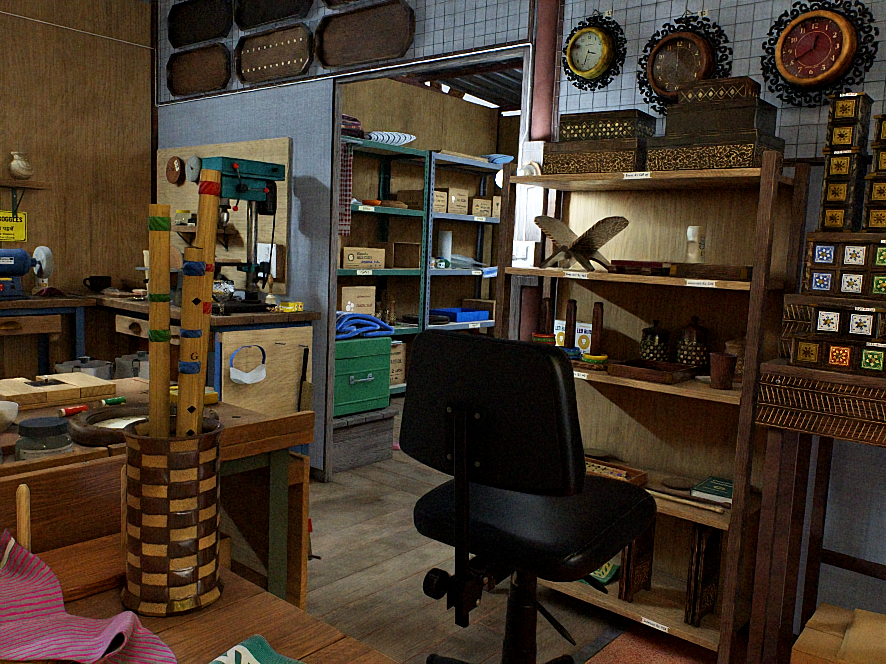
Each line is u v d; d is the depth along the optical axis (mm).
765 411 1661
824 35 1953
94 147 4034
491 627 2234
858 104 1751
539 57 2573
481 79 5861
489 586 2459
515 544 1435
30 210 3825
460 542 1435
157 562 738
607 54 2353
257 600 784
